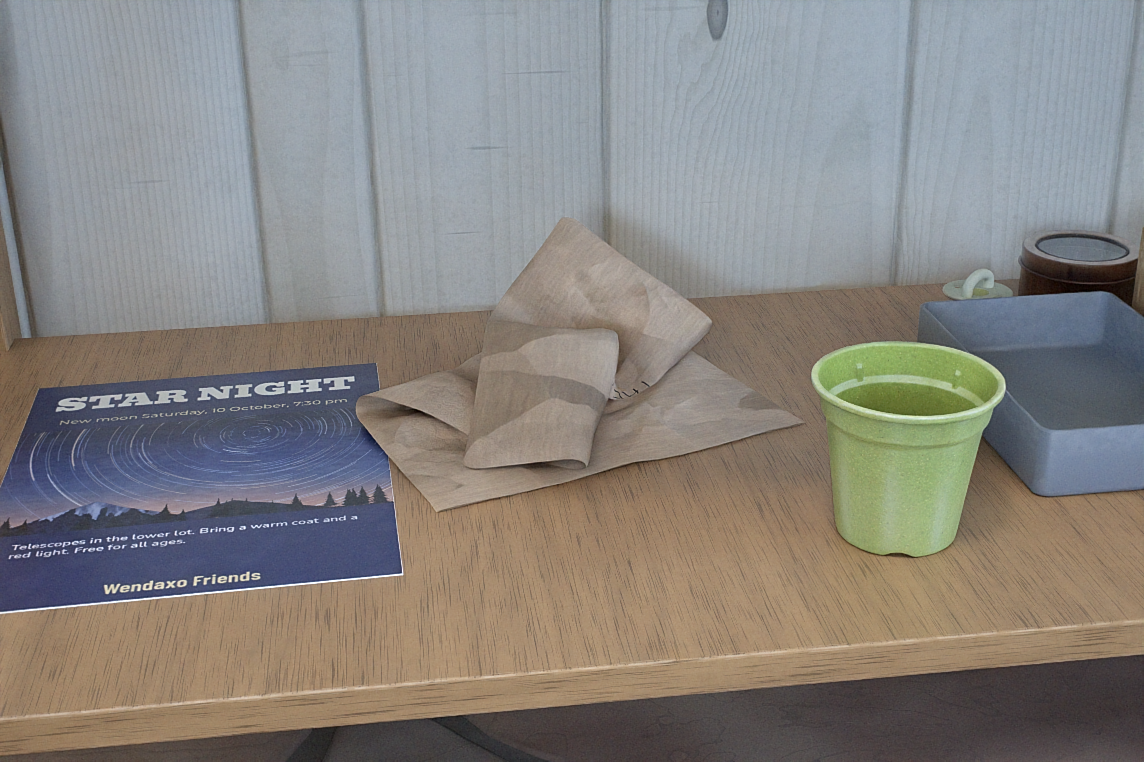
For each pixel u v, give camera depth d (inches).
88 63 40.73
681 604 28.64
